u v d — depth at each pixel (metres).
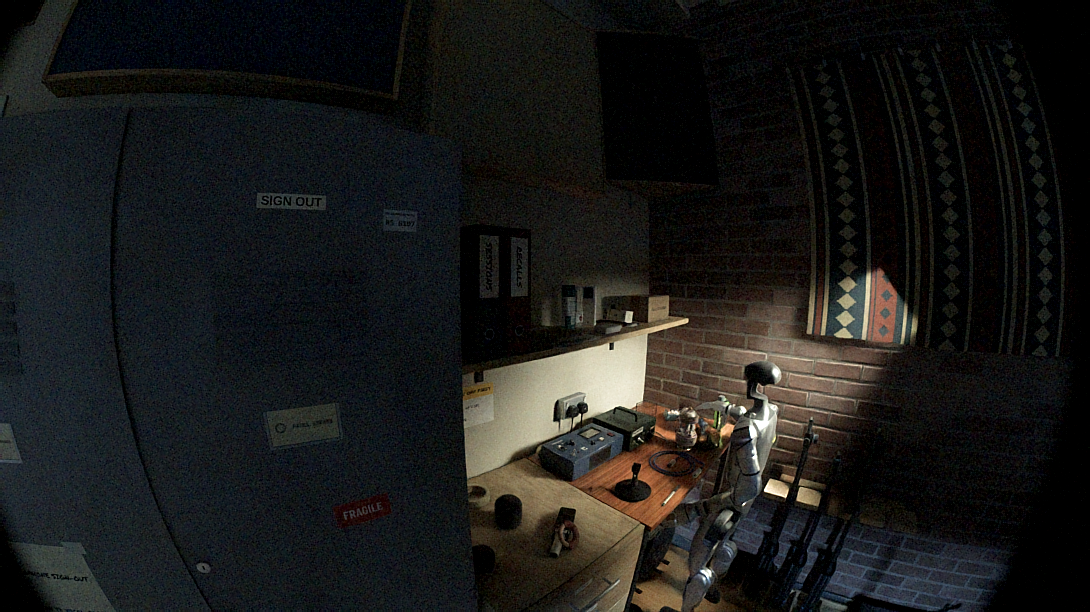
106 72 0.307
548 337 0.979
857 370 0.933
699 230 1.532
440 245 0.488
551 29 1.140
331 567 0.373
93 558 0.136
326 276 0.387
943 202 0.595
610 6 1.474
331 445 0.391
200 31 0.444
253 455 0.323
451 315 0.505
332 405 0.394
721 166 1.407
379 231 0.430
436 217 0.482
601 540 0.757
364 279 0.417
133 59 0.349
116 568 0.157
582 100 1.259
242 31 0.513
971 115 0.423
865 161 0.847
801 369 1.137
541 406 1.308
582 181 1.264
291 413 0.359
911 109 0.633
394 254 0.445
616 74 1.454
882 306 0.838
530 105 1.088
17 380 0.110
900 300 0.774
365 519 0.415
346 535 0.394
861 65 0.759
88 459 0.171
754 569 1.147
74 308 0.178
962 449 0.497
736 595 1.061
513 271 0.821
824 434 1.022
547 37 1.128
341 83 0.699
